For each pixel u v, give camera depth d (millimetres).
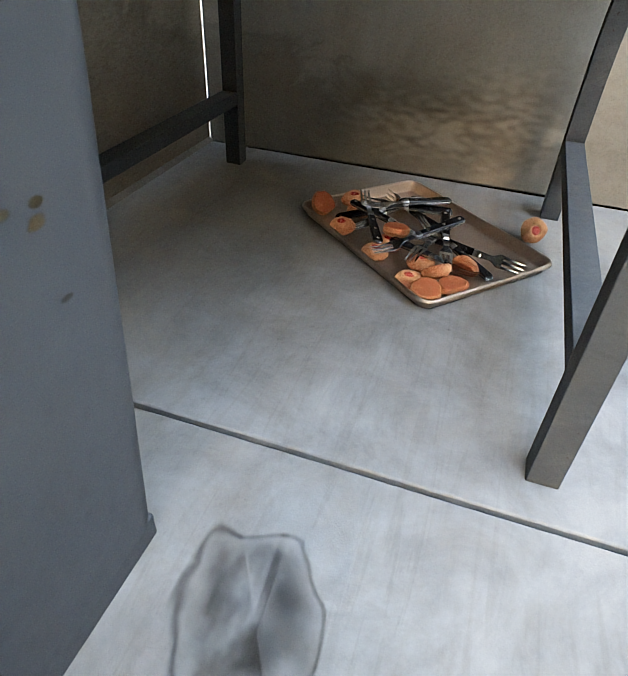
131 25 1165
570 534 631
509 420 763
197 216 1211
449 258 1047
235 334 887
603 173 1307
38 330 330
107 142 1182
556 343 906
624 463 711
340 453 703
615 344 537
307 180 1396
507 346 894
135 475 508
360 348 873
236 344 867
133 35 1178
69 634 470
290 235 1162
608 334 533
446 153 1400
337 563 586
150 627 526
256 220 1209
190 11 1353
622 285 501
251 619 537
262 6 1340
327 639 525
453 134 1368
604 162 1293
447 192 1374
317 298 980
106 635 519
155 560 580
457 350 880
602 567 596
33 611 408
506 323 944
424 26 1252
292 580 569
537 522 639
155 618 533
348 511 637
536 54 1213
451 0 1207
